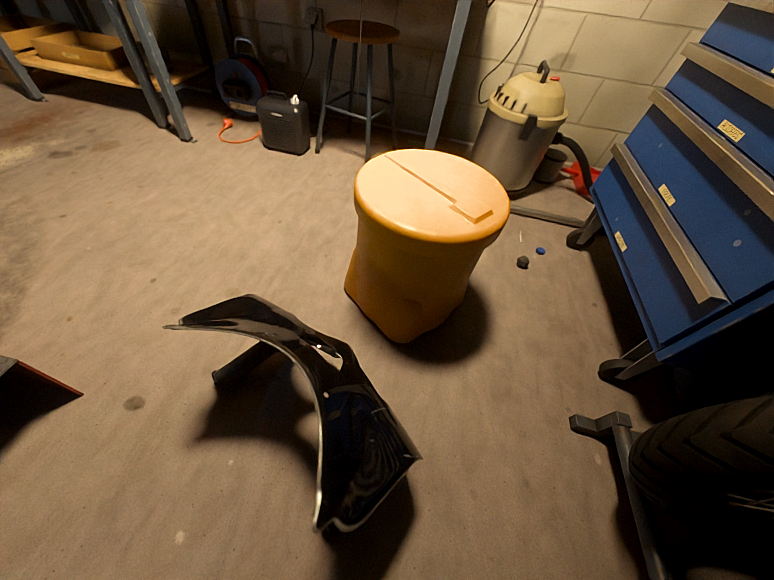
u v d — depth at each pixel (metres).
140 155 1.364
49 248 0.971
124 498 0.582
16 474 0.593
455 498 0.624
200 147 1.451
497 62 1.399
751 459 0.336
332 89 1.679
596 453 0.702
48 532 0.543
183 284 0.921
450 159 0.747
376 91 1.627
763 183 0.488
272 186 1.290
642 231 0.752
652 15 1.167
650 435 0.457
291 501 0.600
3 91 1.671
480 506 0.619
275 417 0.698
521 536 0.593
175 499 0.587
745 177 0.516
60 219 1.060
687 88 0.727
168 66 1.564
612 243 0.871
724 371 0.600
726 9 0.674
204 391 0.722
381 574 0.542
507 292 1.004
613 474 0.677
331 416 0.431
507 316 0.940
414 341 0.856
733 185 0.558
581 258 1.146
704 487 0.388
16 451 0.617
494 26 1.311
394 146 1.579
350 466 0.409
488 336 0.887
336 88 1.670
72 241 0.998
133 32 1.740
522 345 0.876
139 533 0.552
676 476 0.413
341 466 0.397
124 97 1.744
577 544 0.592
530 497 0.636
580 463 0.686
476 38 1.356
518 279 1.047
